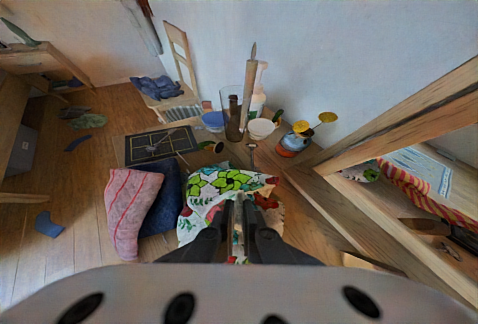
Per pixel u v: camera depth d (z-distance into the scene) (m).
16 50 1.118
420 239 0.162
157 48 1.198
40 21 1.172
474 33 0.129
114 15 1.322
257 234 0.061
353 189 0.197
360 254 0.212
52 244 0.771
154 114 1.480
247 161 0.309
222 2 0.367
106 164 1.090
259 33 0.325
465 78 0.090
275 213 0.231
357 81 0.222
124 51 1.583
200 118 0.394
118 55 1.593
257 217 0.086
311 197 0.247
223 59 0.520
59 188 0.963
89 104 1.548
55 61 1.214
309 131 0.252
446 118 0.102
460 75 0.090
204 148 0.328
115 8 1.287
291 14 0.247
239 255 0.187
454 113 0.099
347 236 0.215
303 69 0.285
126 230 0.196
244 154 0.321
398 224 0.171
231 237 0.070
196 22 0.534
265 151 0.328
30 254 0.742
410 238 0.166
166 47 1.162
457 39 0.137
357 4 0.178
